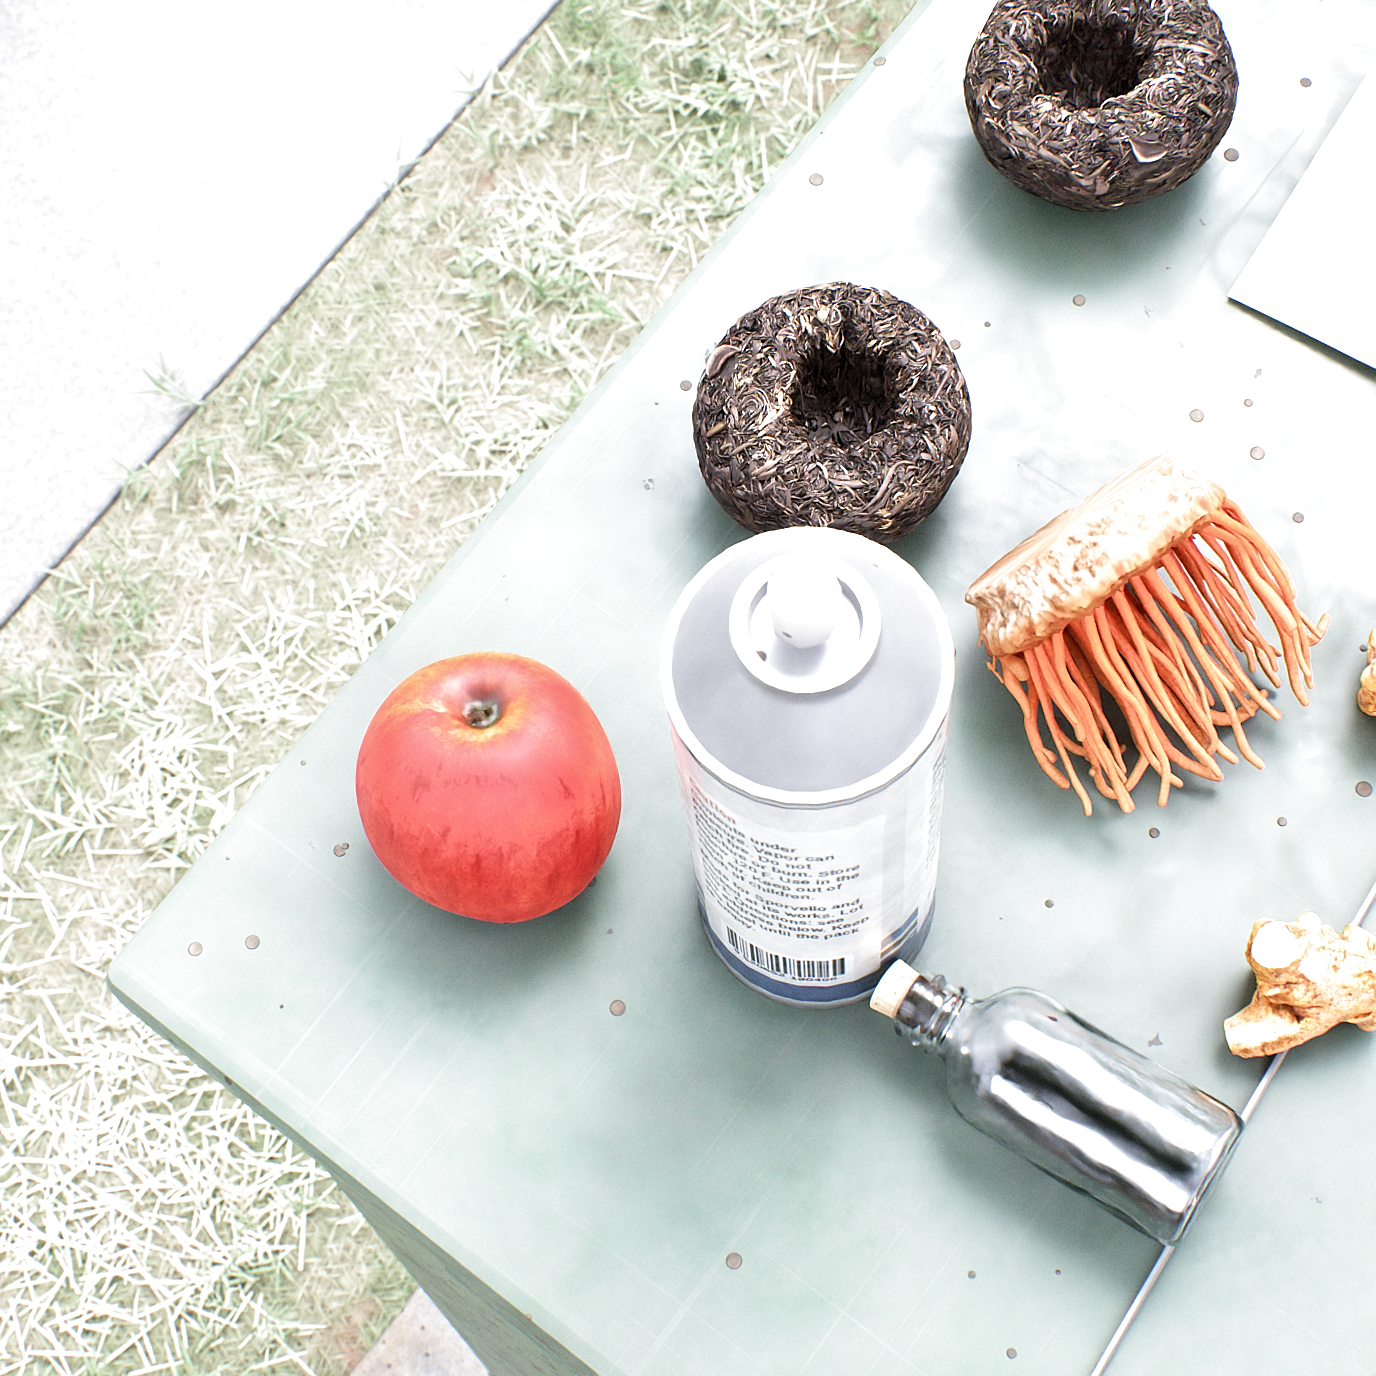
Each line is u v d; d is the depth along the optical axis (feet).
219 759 5.869
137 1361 5.378
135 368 6.207
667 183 6.363
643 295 6.250
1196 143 2.706
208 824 5.812
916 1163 2.453
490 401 6.164
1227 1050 2.474
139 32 6.572
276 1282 5.385
